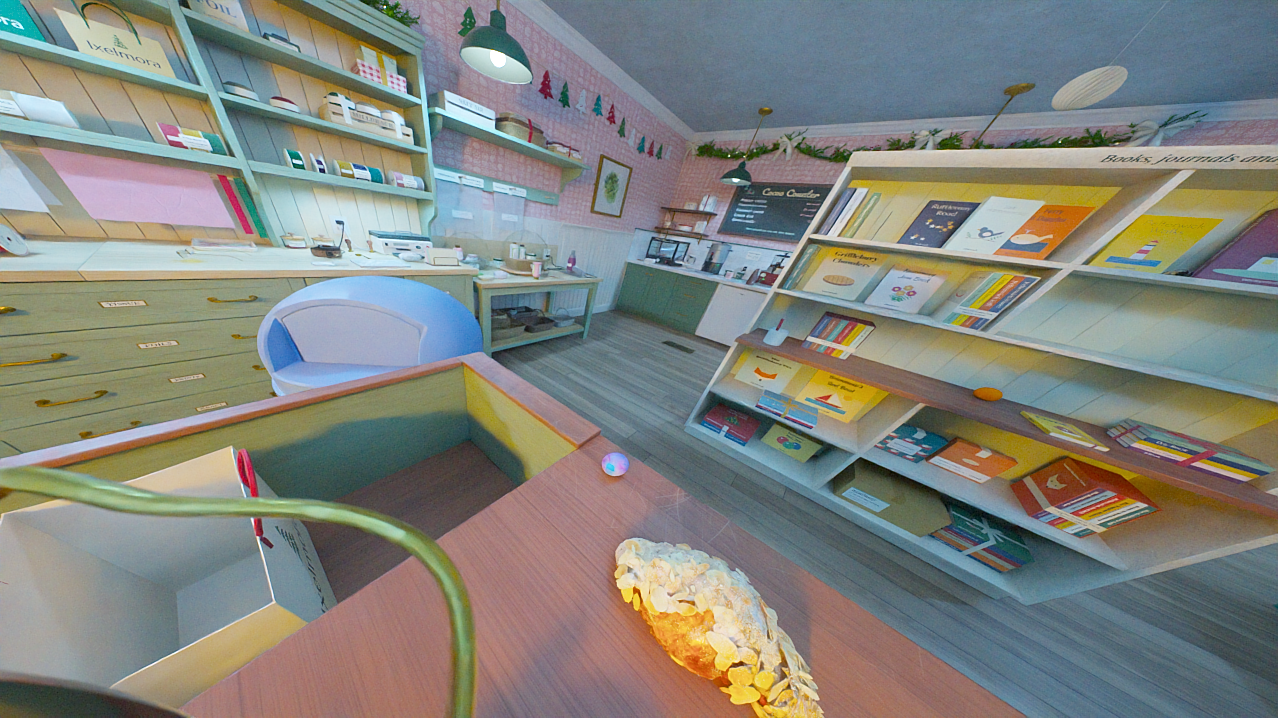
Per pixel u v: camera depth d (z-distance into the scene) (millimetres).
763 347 1186
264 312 1074
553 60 1817
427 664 199
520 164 2020
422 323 633
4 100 764
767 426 1619
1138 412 868
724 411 1615
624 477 376
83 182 905
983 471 1023
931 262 1028
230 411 365
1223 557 1373
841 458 1210
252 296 1031
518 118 1675
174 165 1091
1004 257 813
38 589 249
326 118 1213
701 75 2025
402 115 1457
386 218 1637
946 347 1076
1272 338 717
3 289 716
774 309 1397
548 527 300
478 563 260
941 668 239
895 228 1055
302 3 1046
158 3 825
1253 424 767
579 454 402
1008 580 1009
